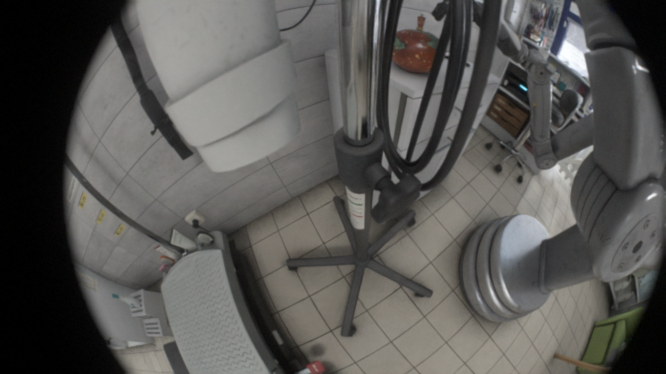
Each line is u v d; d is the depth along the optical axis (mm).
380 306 701
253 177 718
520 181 1107
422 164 153
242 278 634
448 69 81
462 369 463
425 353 551
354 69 93
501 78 1078
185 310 334
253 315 540
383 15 109
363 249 477
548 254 479
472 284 636
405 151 453
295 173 881
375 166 161
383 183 156
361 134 141
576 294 507
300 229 907
